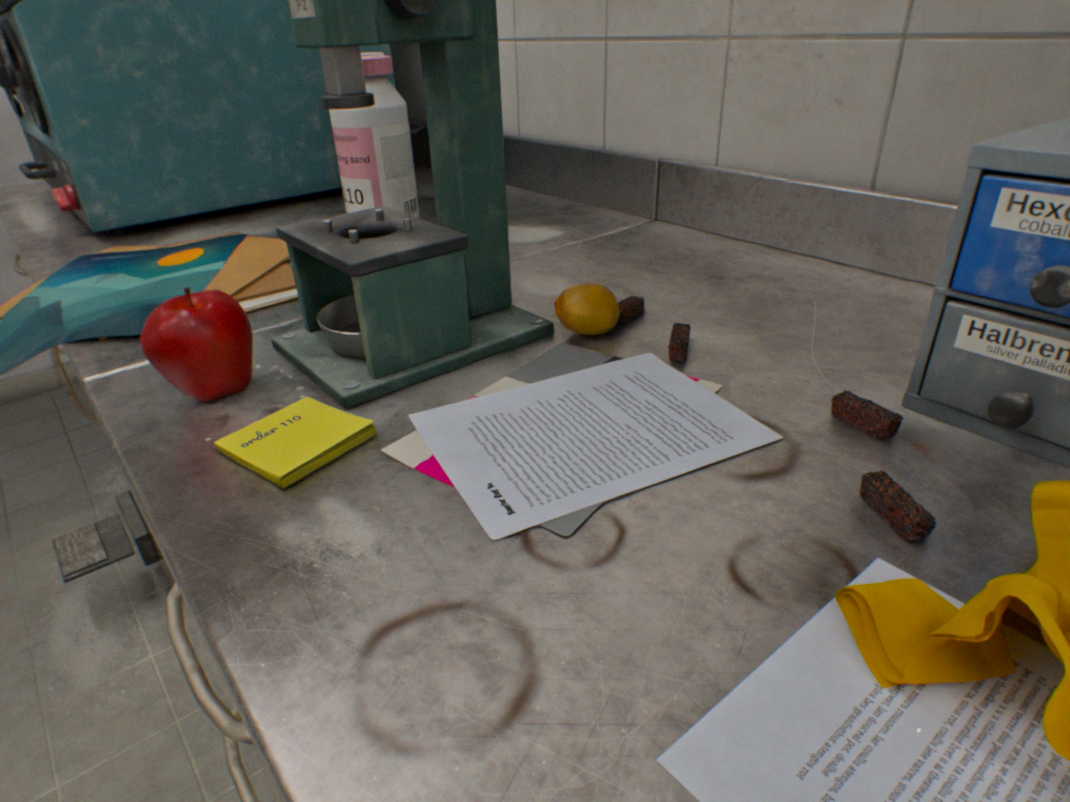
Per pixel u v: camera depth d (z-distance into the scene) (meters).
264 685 0.291
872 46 0.652
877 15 0.640
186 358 0.480
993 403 0.400
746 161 0.801
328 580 0.345
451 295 0.527
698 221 0.872
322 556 0.361
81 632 1.473
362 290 0.477
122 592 1.575
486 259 0.591
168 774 1.181
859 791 0.241
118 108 0.896
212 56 0.941
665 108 0.866
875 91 0.664
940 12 0.600
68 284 0.758
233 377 0.507
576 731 0.267
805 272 0.722
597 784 0.248
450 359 0.542
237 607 0.331
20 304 0.727
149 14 0.879
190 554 0.366
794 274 0.718
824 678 0.282
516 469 0.421
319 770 0.256
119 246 0.889
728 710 0.271
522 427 0.464
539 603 0.326
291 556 0.362
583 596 0.329
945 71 0.612
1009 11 0.561
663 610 0.319
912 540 0.352
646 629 0.310
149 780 1.173
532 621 0.316
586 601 0.326
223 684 0.988
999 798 0.237
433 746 0.263
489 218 0.577
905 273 0.690
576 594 0.330
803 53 0.706
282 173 1.059
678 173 0.870
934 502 0.381
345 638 0.312
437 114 0.536
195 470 0.437
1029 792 0.238
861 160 0.697
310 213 1.040
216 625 0.321
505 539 0.367
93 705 1.309
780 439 0.443
